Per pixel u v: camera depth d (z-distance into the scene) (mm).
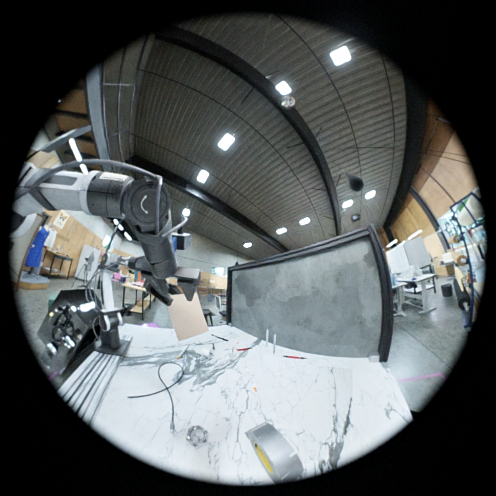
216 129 2036
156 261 111
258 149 2892
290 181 4129
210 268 9818
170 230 112
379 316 114
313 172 3271
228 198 5421
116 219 2415
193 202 5960
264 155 3116
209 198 5372
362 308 192
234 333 616
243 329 665
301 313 412
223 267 10930
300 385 101
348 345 159
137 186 52
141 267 128
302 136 1935
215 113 1395
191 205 6215
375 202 2771
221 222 7933
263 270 706
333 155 2122
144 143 1544
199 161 3408
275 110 1232
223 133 2240
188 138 2182
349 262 304
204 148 2790
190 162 3347
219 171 4032
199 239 9791
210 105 1038
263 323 559
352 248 303
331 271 367
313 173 3318
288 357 280
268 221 7261
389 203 2061
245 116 1575
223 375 181
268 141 2490
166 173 3497
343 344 179
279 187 4563
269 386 126
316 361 196
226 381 151
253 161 3479
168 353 216
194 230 9333
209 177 4337
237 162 3547
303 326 371
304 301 426
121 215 55
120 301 1294
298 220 6622
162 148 2226
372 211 3448
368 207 3379
